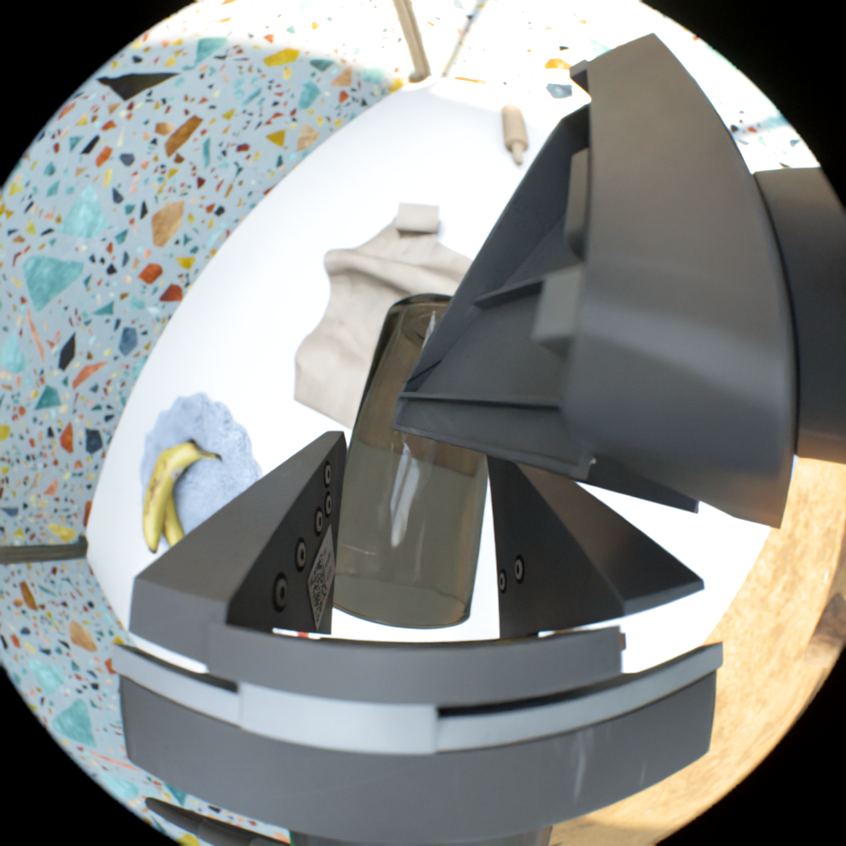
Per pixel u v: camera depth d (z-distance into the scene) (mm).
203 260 509
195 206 415
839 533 706
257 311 478
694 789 589
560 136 52
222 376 475
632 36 158
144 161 271
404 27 343
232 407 464
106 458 528
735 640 858
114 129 180
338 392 404
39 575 344
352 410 410
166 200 359
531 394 65
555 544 66
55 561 420
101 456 516
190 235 448
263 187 502
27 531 342
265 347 465
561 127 50
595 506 70
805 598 737
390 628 383
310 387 412
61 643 281
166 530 418
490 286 84
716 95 155
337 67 374
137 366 511
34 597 290
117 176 249
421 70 477
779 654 719
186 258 473
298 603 69
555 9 182
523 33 278
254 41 219
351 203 475
